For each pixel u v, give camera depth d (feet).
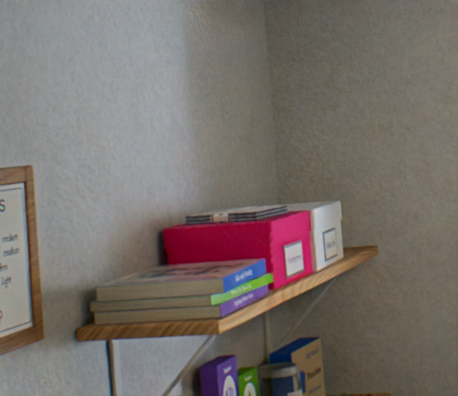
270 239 7.007
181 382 7.345
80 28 6.547
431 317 9.091
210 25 8.337
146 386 6.894
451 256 9.072
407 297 9.133
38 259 5.787
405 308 9.134
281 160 9.363
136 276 6.537
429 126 9.131
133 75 7.114
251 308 6.444
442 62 9.122
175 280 6.196
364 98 9.240
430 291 9.098
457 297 9.055
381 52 9.221
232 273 6.297
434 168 9.115
